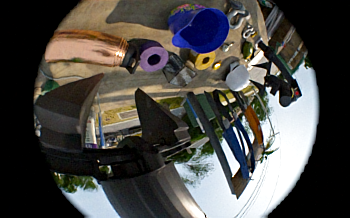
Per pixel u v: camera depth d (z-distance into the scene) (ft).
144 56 0.535
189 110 7.873
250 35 0.649
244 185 0.907
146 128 0.297
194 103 1.671
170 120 0.253
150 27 0.436
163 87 1.266
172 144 0.227
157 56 0.678
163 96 1.506
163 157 0.219
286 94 0.330
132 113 6.292
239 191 0.804
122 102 1.120
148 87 1.115
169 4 0.282
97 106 0.876
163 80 1.121
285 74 0.499
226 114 1.667
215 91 1.829
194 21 0.450
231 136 1.229
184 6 0.218
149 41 0.540
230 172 1.090
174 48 0.722
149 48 0.491
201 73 1.316
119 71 0.674
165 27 0.480
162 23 0.436
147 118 0.298
